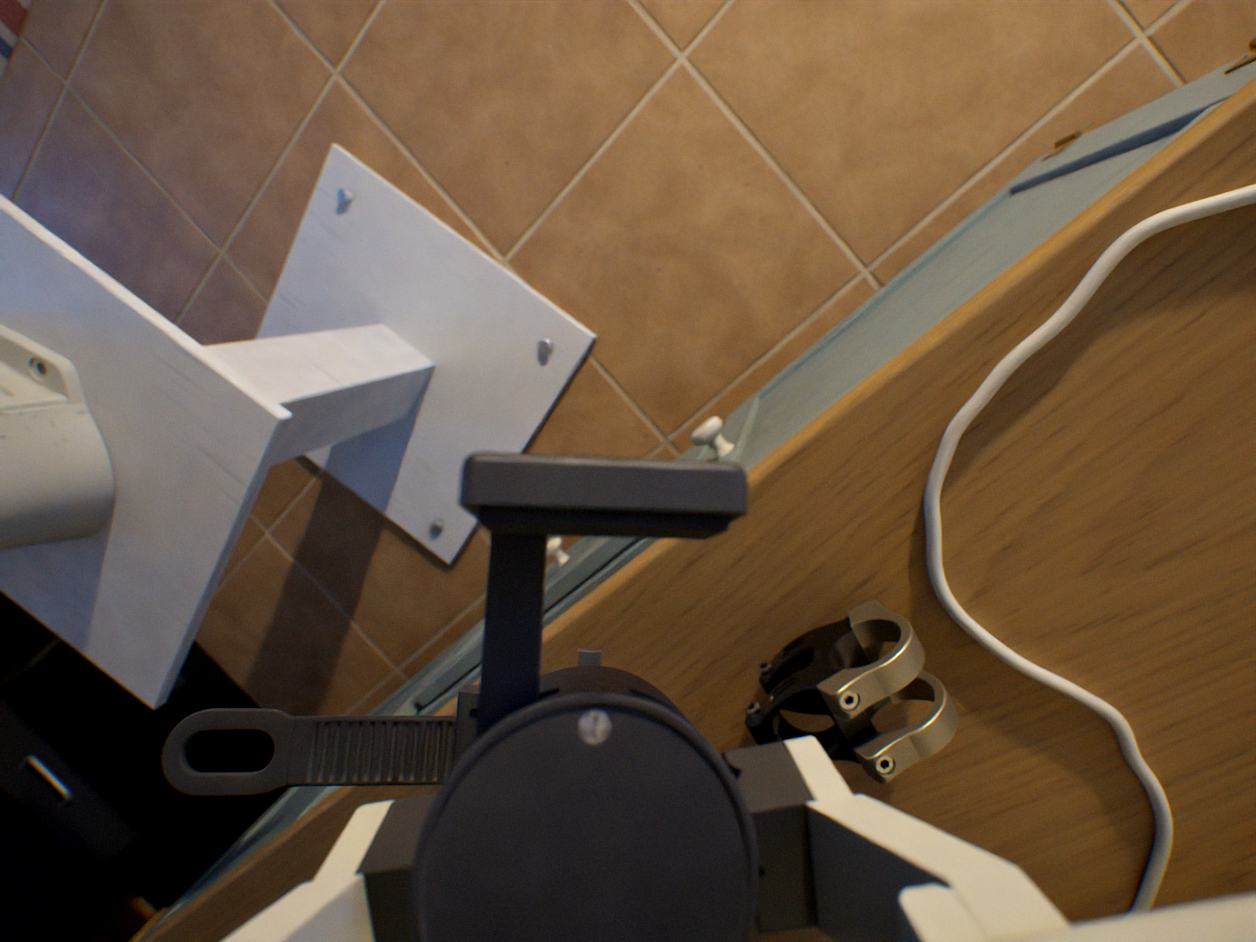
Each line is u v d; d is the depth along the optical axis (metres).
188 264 0.967
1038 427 0.269
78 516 0.473
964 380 0.271
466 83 0.791
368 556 1.045
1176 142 0.242
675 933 0.071
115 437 0.470
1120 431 0.262
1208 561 0.268
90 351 0.452
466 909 0.069
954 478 0.283
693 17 0.710
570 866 0.071
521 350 0.862
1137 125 0.372
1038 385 0.264
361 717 0.126
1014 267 0.267
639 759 0.075
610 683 0.085
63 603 0.539
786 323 0.780
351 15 0.801
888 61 0.678
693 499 0.068
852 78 0.690
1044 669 0.298
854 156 0.711
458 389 0.902
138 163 0.940
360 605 1.080
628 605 0.343
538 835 0.072
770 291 0.774
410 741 0.126
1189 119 0.306
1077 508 0.274
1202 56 0.615
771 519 0.310
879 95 0.689
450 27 0.776
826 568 0.310
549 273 0.834
